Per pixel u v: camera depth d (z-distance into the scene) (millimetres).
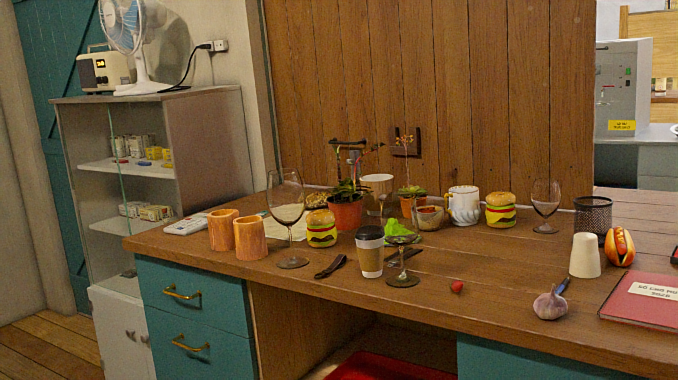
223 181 2116
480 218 1634
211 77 2236
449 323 1095
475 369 1123
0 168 3399
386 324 1980
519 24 1581
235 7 2071
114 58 2203
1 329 3438
